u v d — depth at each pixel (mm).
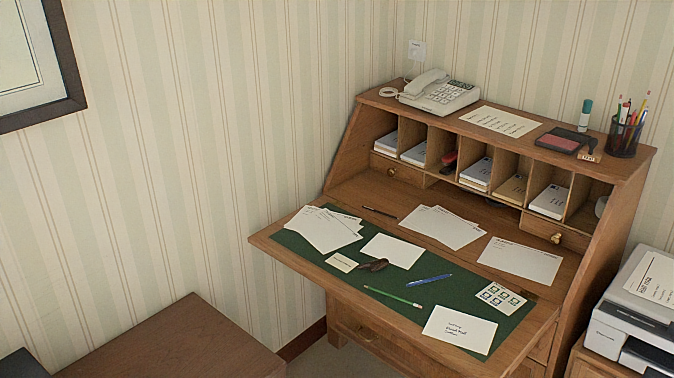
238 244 1855
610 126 1547
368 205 1914
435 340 1384
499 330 1408
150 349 1542
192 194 1640
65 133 1300
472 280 1573
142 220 1541
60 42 1204
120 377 1460
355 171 2085
